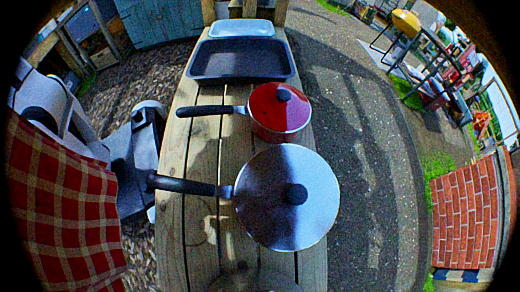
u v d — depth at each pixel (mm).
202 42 442
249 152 368
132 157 504
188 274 247
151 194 429
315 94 943
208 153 356
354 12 2152
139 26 728
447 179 602
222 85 438
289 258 287
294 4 1798
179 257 259
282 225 212
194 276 247
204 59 475
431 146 973
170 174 326
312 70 1041
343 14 2036
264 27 600
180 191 213
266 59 503
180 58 978
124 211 420
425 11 1240
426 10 1188
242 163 356
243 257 279
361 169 780
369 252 605
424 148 938
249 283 197
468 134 1575
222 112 305
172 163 337
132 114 490
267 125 305
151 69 920
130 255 471
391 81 1222
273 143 372
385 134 906
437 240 564
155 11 665
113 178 202
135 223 545
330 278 549
